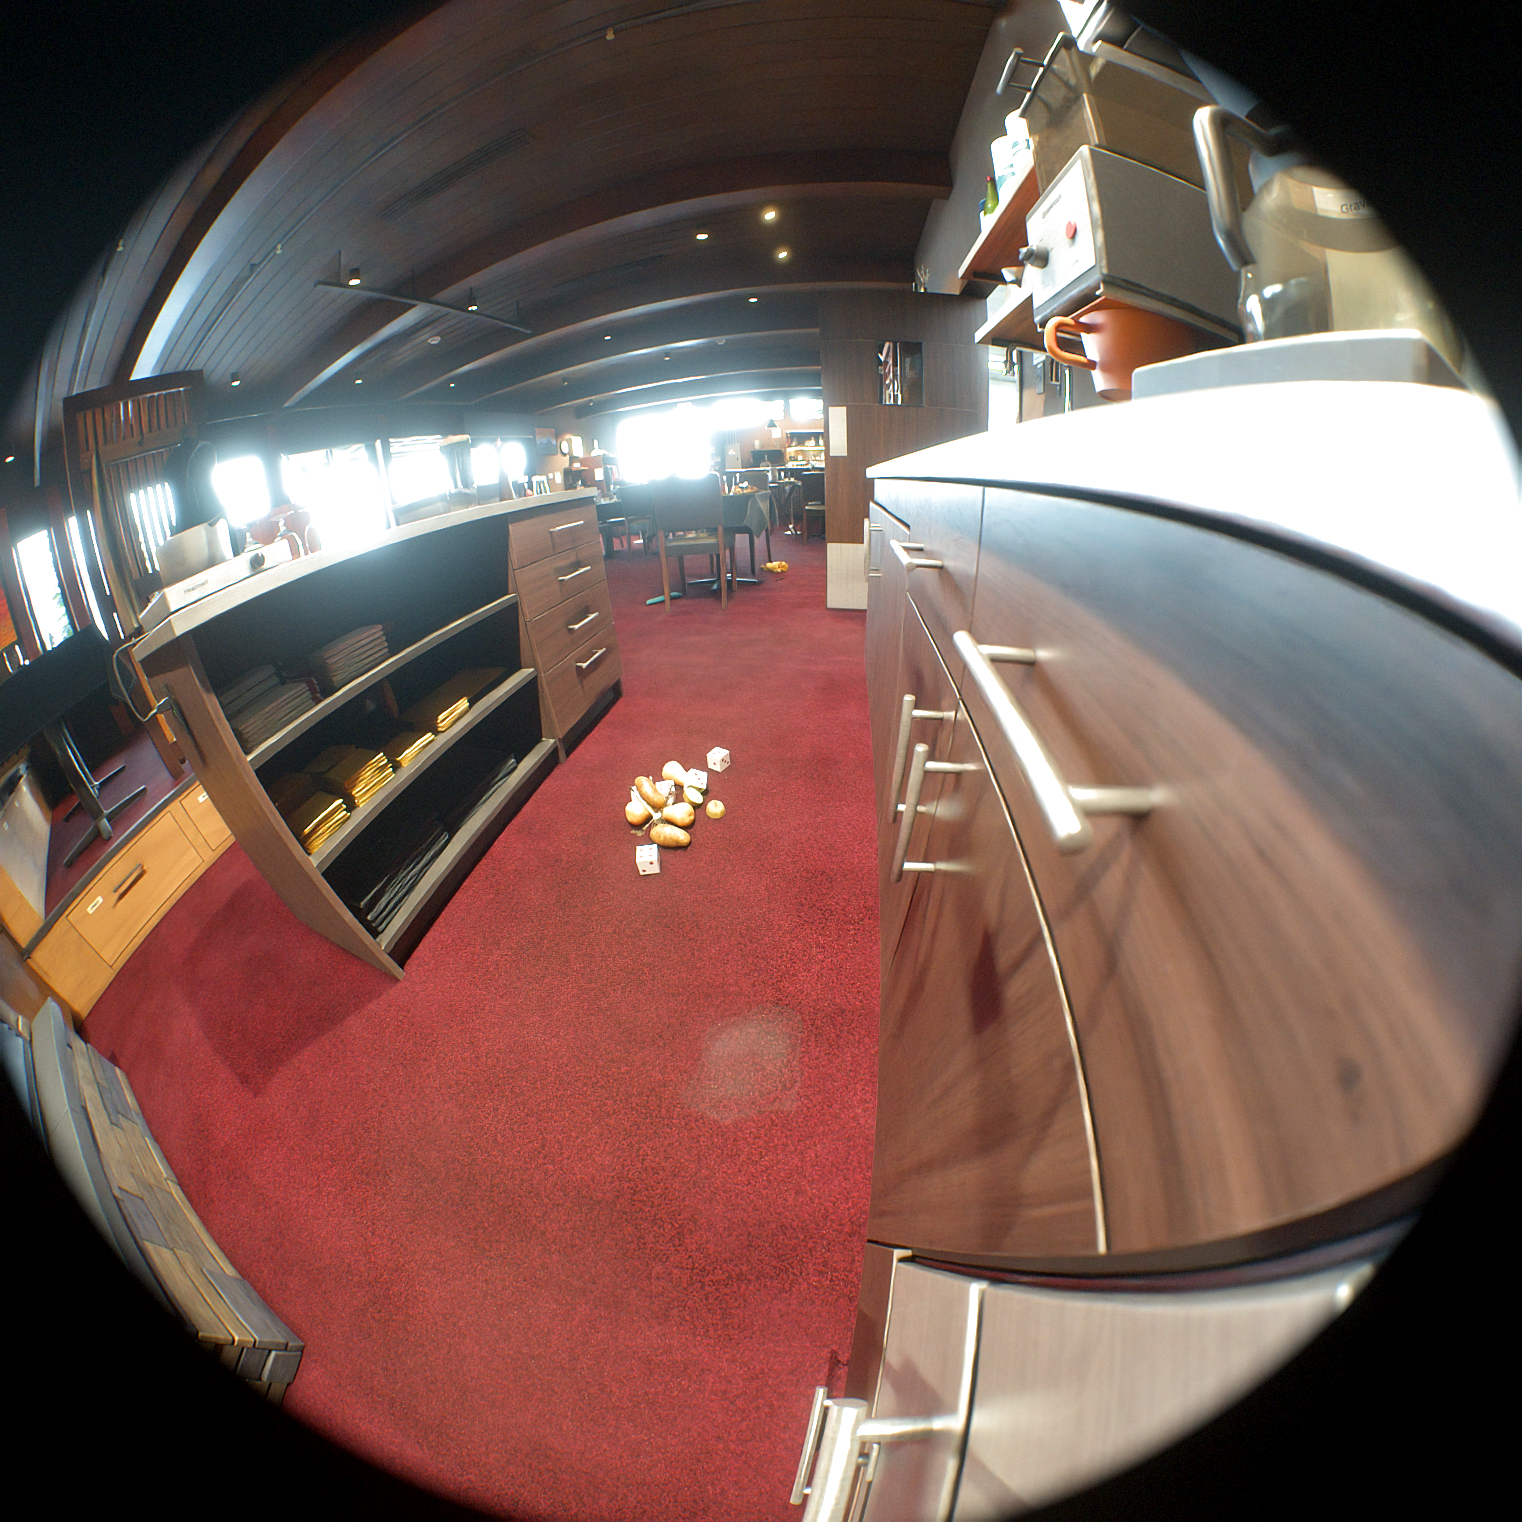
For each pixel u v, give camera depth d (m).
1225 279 0.158
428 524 0.817
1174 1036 0.082
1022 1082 0.167
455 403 4.663
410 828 0.959
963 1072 0.250
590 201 1.489
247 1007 0.614
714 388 7.692
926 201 1.606
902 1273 0.207
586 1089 0.647
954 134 0.890
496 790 1.264
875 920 0.953
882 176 1.259
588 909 1.012
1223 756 0.085
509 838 1.227
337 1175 0.385
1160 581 0.110
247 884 0.970
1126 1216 0.064
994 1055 0.209
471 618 1.051
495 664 1.377
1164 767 0.112
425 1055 0.655
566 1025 0.756
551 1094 0.631
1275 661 0.064
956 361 1.894
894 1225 0.284
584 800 1.371
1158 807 0.114
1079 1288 0.067
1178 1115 0.067
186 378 0.551
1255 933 0.063
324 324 1.705
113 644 0.604
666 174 1.374
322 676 0.705
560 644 1.449
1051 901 0.184
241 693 0.584
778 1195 0.493
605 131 0.916
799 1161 0.541
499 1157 0.513
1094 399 0.832
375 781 0.815
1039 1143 0.131
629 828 1.256
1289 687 0.060
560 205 1.496
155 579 0.751
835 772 1.430
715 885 1.071
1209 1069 0.063
